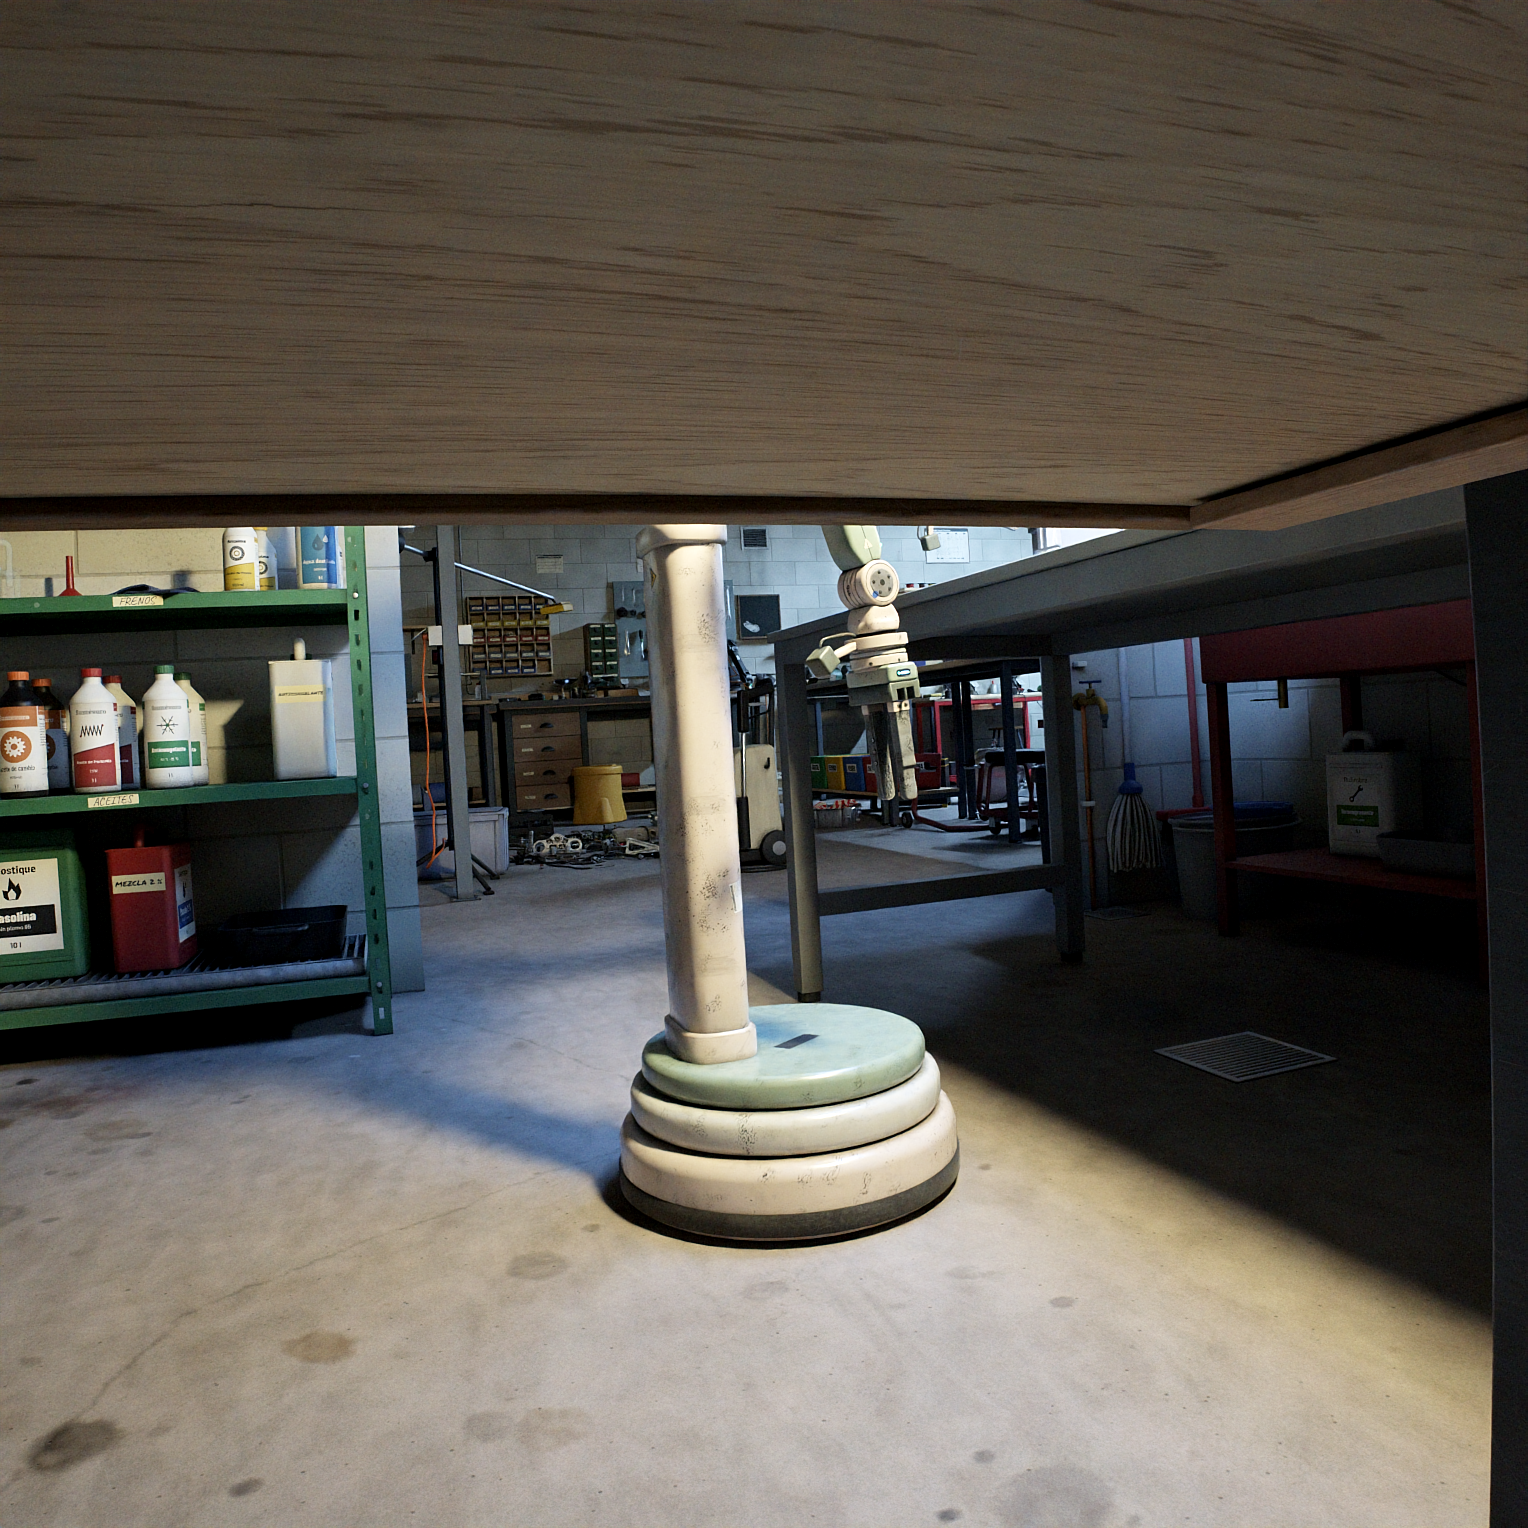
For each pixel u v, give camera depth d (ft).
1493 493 1.531
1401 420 0.968
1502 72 0.415
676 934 4.434
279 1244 4.182
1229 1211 4.027
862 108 0.435
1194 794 10.866
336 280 0.563
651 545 4.398
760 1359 3.258
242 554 7.363
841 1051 4.381
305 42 0.365
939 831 19.485
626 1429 2.935
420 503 1.056
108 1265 4.015
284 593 7.233
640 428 0.884
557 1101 5.829
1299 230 0.564
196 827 8.195
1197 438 1.010
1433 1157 4.332
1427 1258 3.532
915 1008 7.371
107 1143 5.385
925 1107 4.333
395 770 8.675
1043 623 7.442
